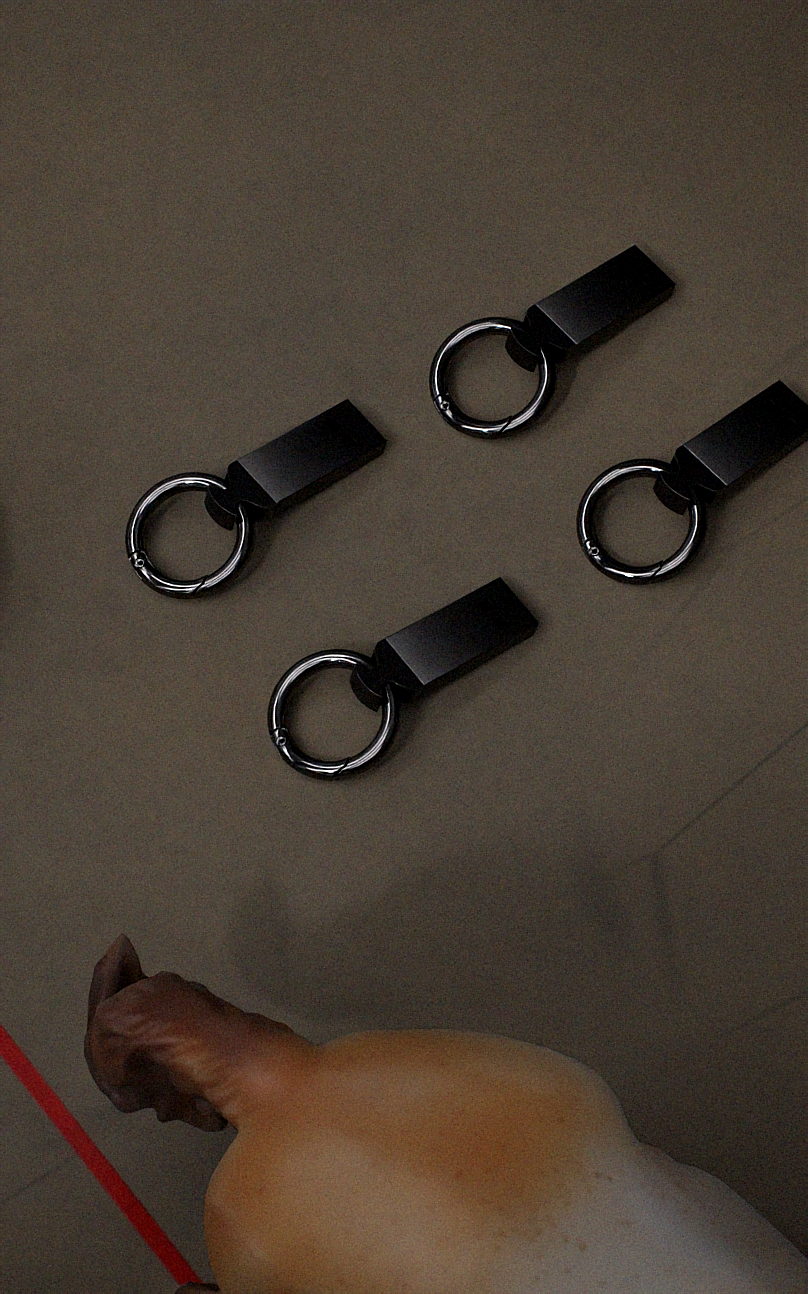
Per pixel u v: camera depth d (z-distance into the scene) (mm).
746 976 647
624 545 689
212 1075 519
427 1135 498
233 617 680
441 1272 489
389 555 687
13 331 709
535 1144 496
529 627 675
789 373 709
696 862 658
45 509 690
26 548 686
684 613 682
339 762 660
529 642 679
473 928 650
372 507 692
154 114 735
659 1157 507
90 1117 631
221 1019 524
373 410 702
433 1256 490
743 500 695
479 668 676
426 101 738
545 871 656
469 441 699
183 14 747
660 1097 636
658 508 693
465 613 674
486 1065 507
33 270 716
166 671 674
